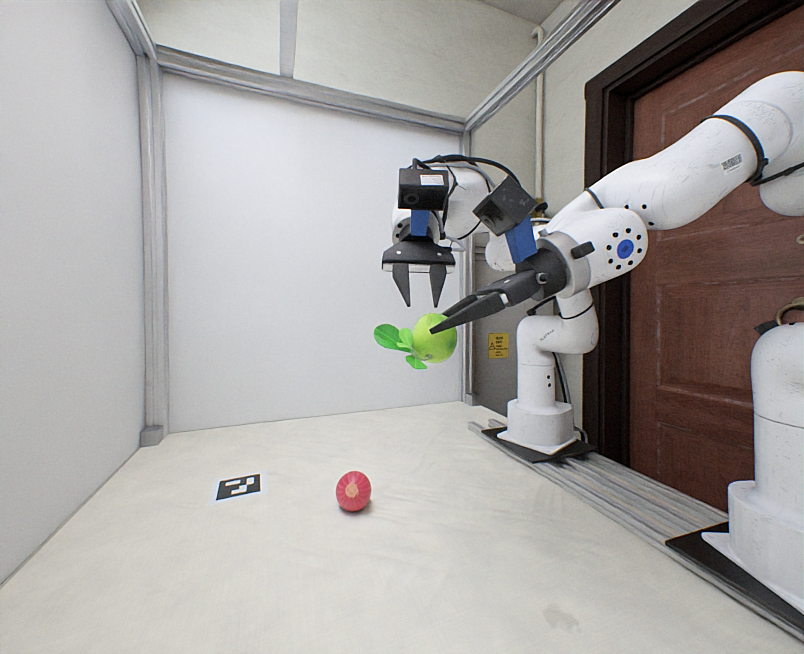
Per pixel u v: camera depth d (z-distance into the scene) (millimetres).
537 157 1595
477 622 350
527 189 1646
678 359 1223
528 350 737
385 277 1076
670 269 1242
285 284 969
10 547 427
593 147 1363
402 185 429
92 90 611
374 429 898
